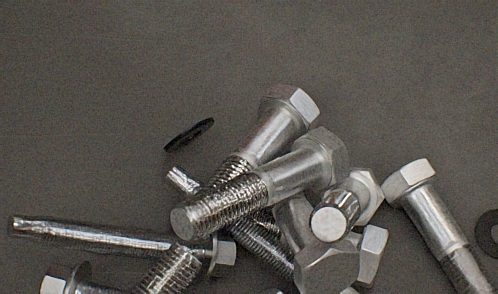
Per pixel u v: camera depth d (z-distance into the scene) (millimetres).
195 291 494
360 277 489
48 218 456
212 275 490
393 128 549
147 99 539
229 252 487
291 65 560
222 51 559
